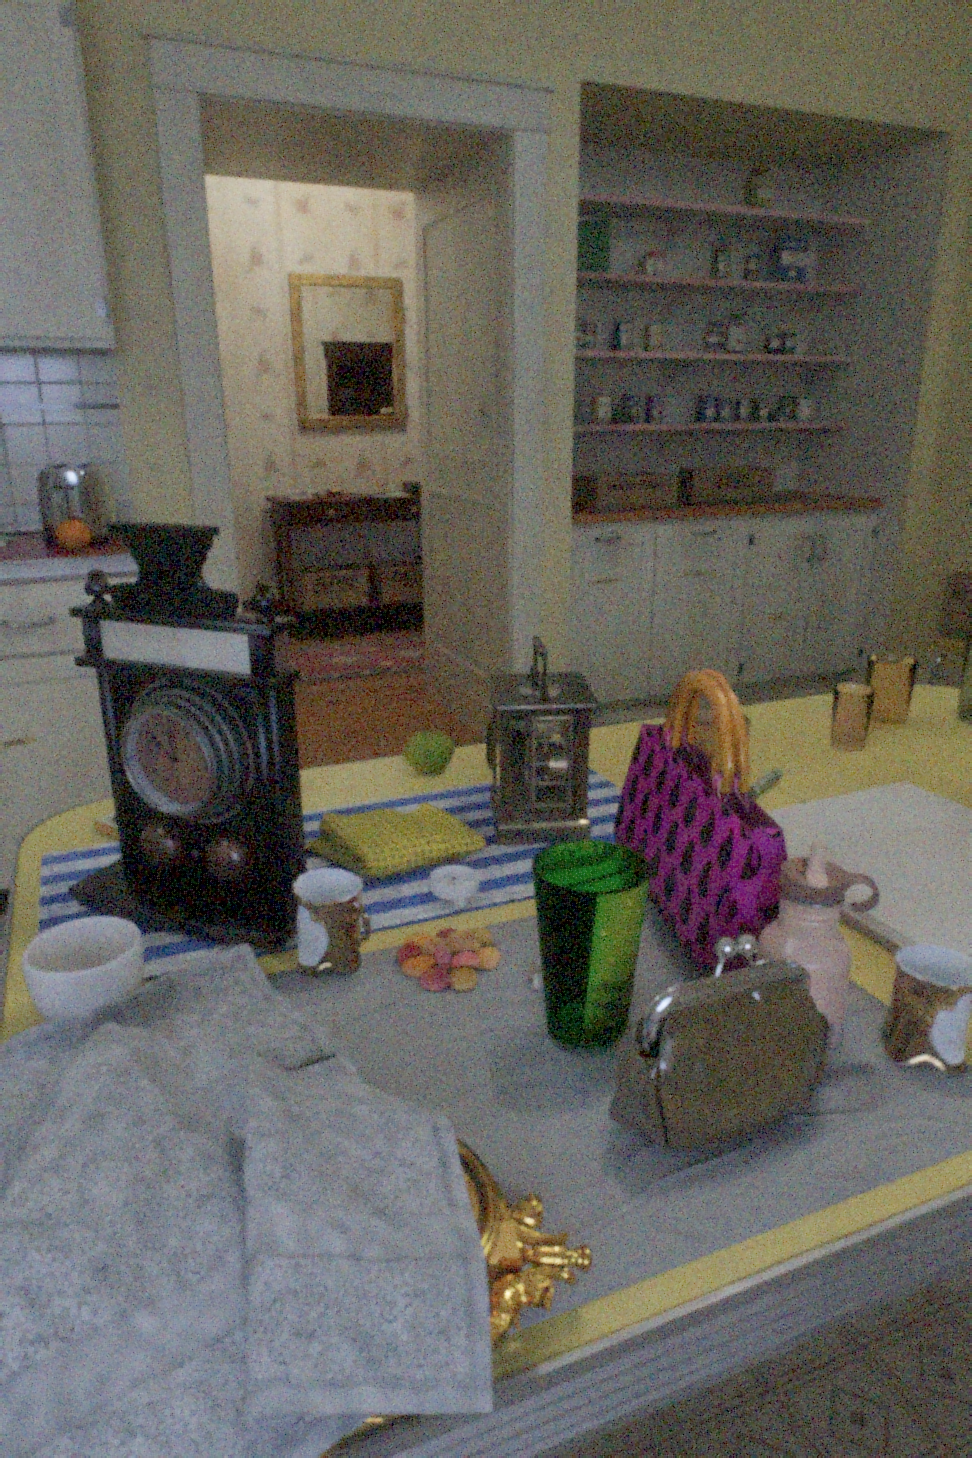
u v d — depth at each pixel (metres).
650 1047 0.622
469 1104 0.685
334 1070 0.716
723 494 3.894
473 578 3.652
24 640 2.220
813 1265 0.564
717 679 0.841
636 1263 0.559
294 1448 0.396
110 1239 0.435
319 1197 0.472
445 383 3.667
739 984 0.632
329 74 2.669
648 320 4.012
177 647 0.867
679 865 0.864
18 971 0.852
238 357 5.031
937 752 1.384
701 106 3.232
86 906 0.949
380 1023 0.778
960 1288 1.410
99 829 1.125
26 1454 0.374
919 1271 0.615
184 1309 0.429
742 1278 0.550
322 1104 0.549
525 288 3.061
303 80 2.648
